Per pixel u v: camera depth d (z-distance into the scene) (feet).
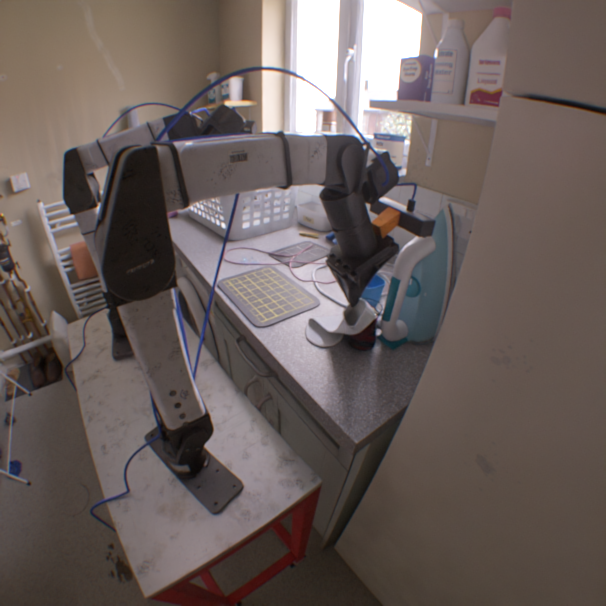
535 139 0.534
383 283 1.975
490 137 1.979
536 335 0.687
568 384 0.629
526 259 0.659
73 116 4.049
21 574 2.250
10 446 3.736
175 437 1.183
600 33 0.316
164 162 0.685
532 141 0.542
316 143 0.939
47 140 3.977
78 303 5.510
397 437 1.345
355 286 1.586
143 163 0.622
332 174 1.045
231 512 1.292
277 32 3.793
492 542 0.961
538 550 0.766
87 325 2.474
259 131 4.719
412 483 1.341
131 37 3.861
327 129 3.649
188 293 3.848
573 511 0.643
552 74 0.436
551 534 0.716
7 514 2.828
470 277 0.821
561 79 0.426
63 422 4.333
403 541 1.570
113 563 2.690
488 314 0.803
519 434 0.792
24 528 2.748
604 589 0.528
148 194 0.666
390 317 1.734
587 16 0.317
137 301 0.819
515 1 0.412
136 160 0.608
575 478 0.635
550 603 0.717
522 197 0.616
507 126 0.577
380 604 2.493
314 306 2.260
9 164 3.744
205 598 1.438
